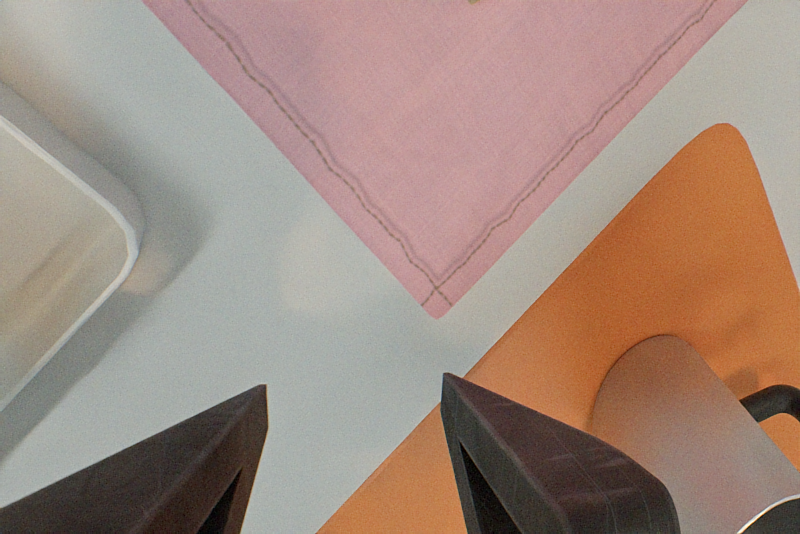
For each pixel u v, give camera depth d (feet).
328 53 0.569
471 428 0.371
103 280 0.508
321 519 0.756
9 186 0.492
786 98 0.867
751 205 0.906
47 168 0.499
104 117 0.509
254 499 0.702
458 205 0.686
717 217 0.882
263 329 0.636
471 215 0.698
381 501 0.783
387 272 0.678
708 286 0.926
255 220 0.594
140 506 0.224
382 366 0.718
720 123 0.824
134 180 0.535
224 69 0.535
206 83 0.534
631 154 0.776
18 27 0.464
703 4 0.742
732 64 0.799
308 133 0.585
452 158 0.663
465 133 0.659
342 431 0.724
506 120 0.676
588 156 0.744
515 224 0.730
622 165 0.775
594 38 0.690
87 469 0.245
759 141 0.873
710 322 0.959
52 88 0.487
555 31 0.665
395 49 0.595
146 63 0.509
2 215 0.496
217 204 0.573
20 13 0.462
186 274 0.582
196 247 0.578
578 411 0.892
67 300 0.530
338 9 0.559
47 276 0.526
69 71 0.488
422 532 0.835
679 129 0.797
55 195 0.508
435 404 0.773
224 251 0.591
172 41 0.512
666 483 0.705
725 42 0.781
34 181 0.498
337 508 0.761
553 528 0.252
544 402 0.854
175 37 0.510
